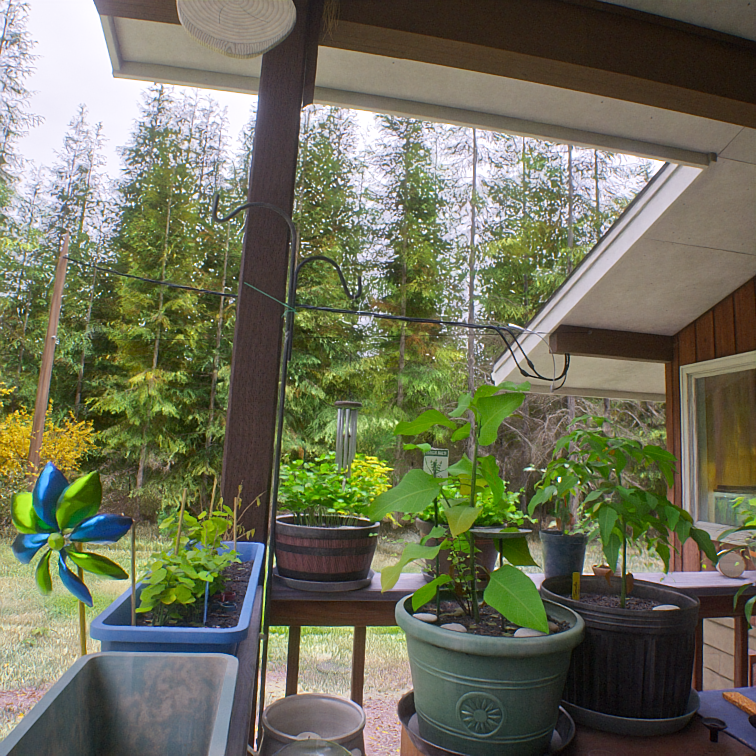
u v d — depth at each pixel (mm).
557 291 4725
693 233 3675
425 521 2037
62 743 560
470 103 2755
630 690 1130
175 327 15045
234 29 620
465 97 2722
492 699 976
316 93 2658
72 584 749
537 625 1028
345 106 2697
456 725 1003
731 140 2941
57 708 558
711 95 2343
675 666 1147
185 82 2551
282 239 1868
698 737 1111
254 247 1847
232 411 1762
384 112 2731
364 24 2075
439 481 1209
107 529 748
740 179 3204
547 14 2236
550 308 4806
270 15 633
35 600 6651
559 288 4682
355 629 1784
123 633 725
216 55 2500
